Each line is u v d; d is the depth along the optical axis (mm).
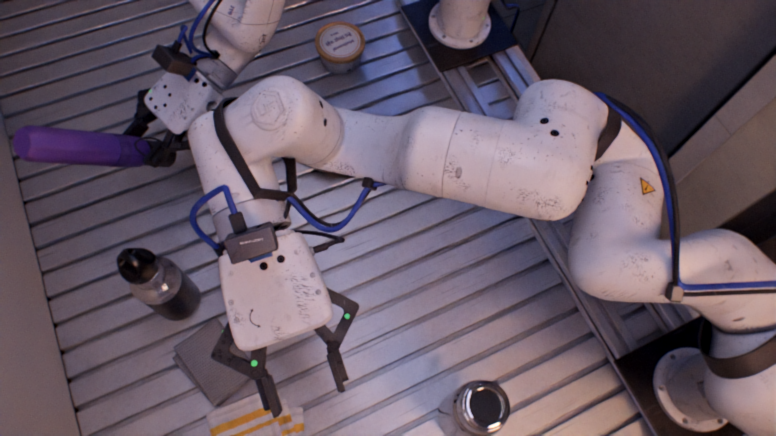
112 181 992
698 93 1316
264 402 539
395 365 908
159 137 1033
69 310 899
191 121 890
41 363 801
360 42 1084
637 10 1388
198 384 855
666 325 933
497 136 488
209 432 840
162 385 863
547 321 952
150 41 1117
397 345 909
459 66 1089
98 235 951
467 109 1060
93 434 840
